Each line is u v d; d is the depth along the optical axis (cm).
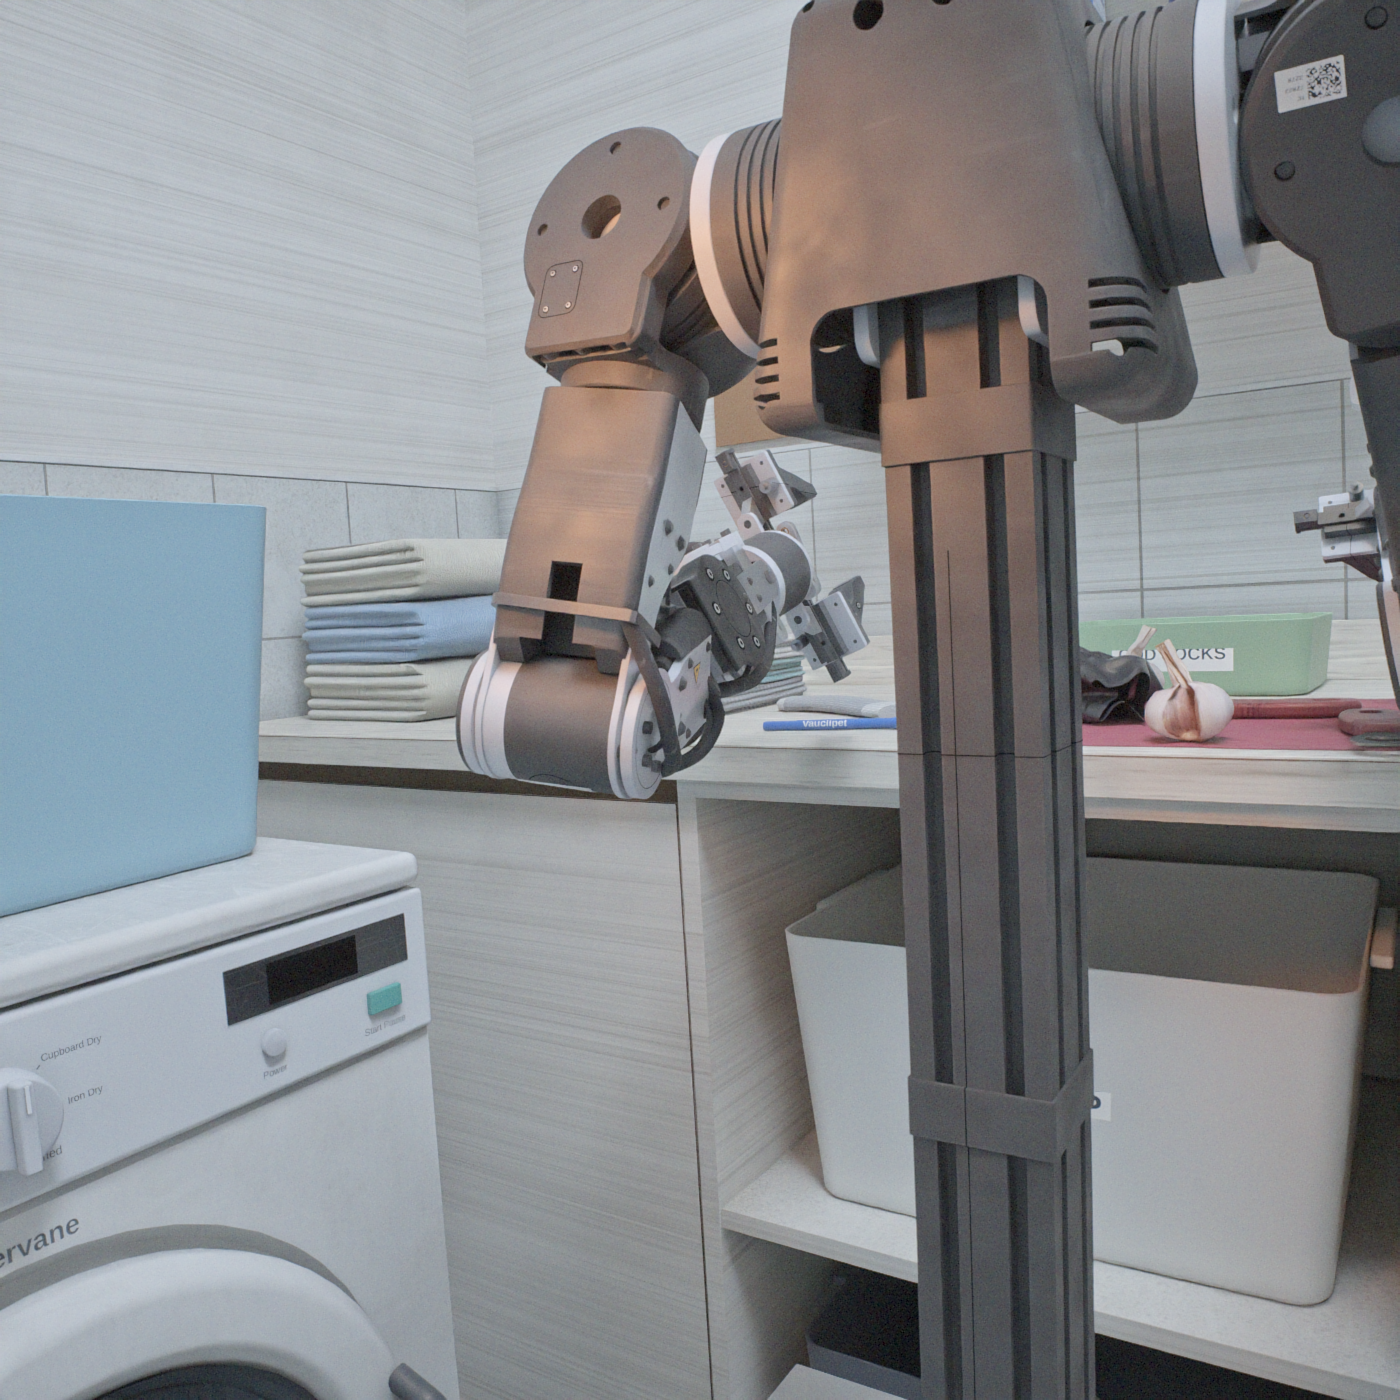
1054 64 39.1
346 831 122.2
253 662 82.7
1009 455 44.3
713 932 99.6
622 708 48.5
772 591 69.3
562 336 51.0
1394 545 44.1
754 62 146.4
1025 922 45.8
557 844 106.1
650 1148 103.7
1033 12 39.2
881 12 43.6
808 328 44.9
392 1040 80.6
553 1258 111.9
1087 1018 50.6
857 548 145.2
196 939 67.8
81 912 69.2
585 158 52.9
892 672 143.4
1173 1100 83.3
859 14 43.0
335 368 152.3
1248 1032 79.7
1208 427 121.5
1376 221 37.3
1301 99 36.2
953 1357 50.4
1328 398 115.1
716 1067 99.9
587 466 50.2
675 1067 101.2
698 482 55.0
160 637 76.1
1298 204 38.1
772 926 107.9
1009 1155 47.9
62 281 122.0
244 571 81.3
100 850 73.6
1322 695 102.9
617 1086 105.1
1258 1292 82.4
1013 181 40.2
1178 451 123.4
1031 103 39.6
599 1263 108.6
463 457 171.9
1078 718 49.2
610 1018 104.7
